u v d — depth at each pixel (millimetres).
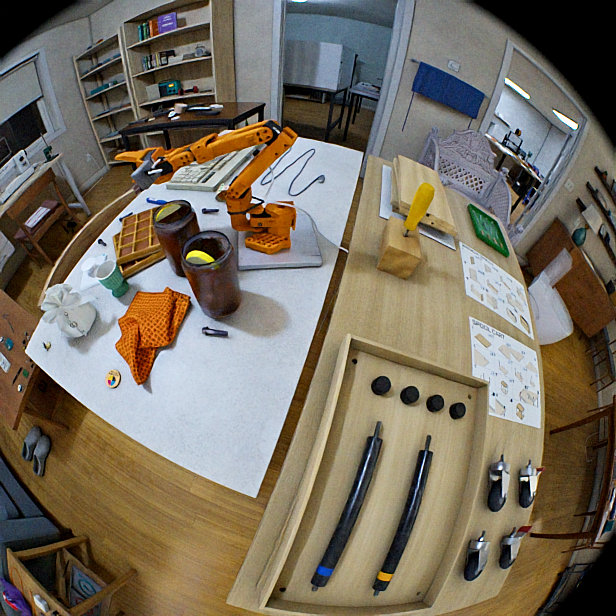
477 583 182
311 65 1350
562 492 683
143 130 1079
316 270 456
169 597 649
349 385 336
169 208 342
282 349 388
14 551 262
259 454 322
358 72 2843
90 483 873
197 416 341
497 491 247
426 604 164
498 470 266
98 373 360
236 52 989
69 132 1283
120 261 429
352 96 1780
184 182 562
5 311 801
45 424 966
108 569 667
